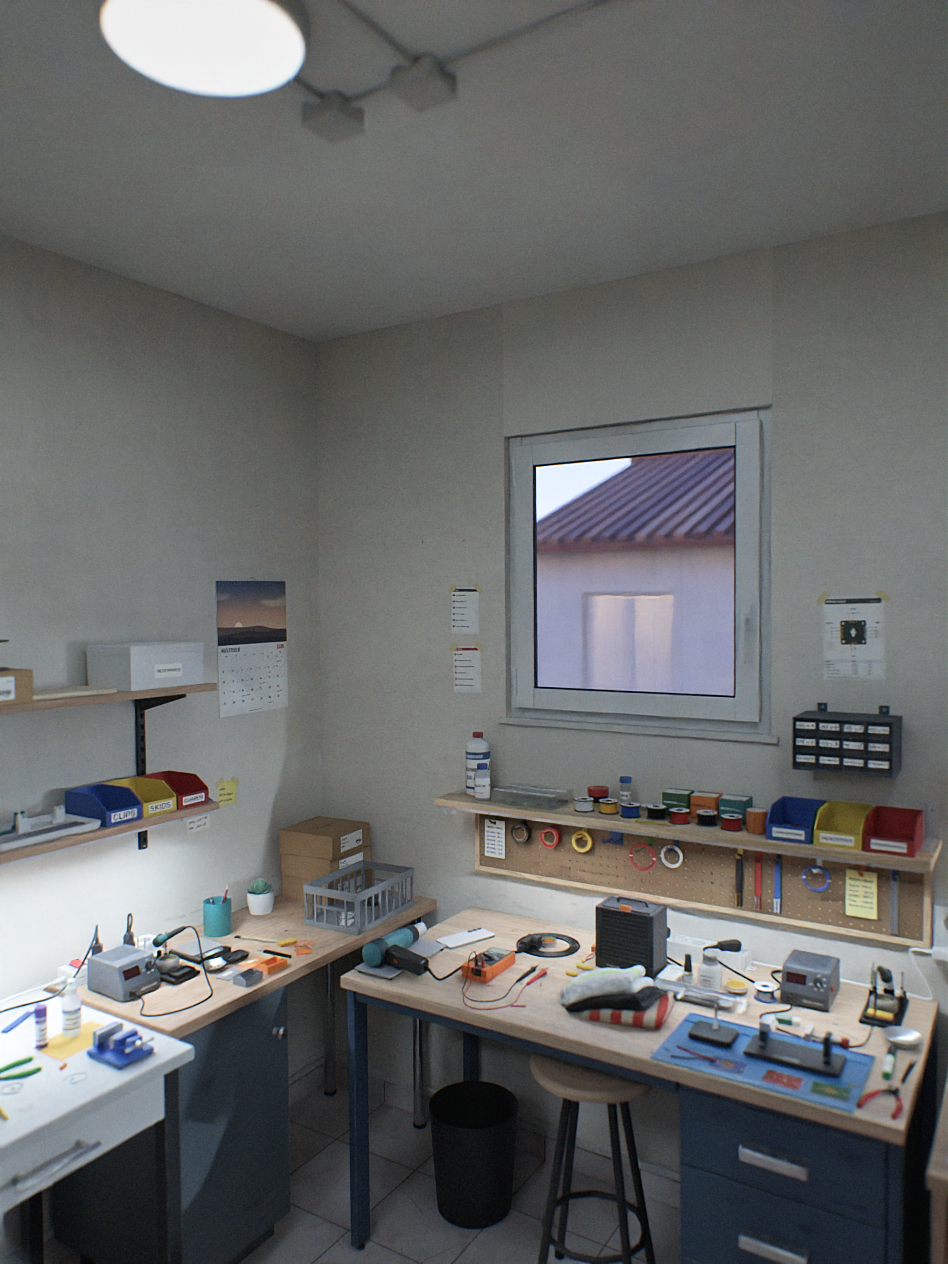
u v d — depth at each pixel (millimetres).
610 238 2287
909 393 2192
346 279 2560
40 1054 1958
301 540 3126
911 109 1695
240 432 2886
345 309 2822
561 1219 2345
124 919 2543
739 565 2426
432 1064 3016
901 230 2188
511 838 2797
